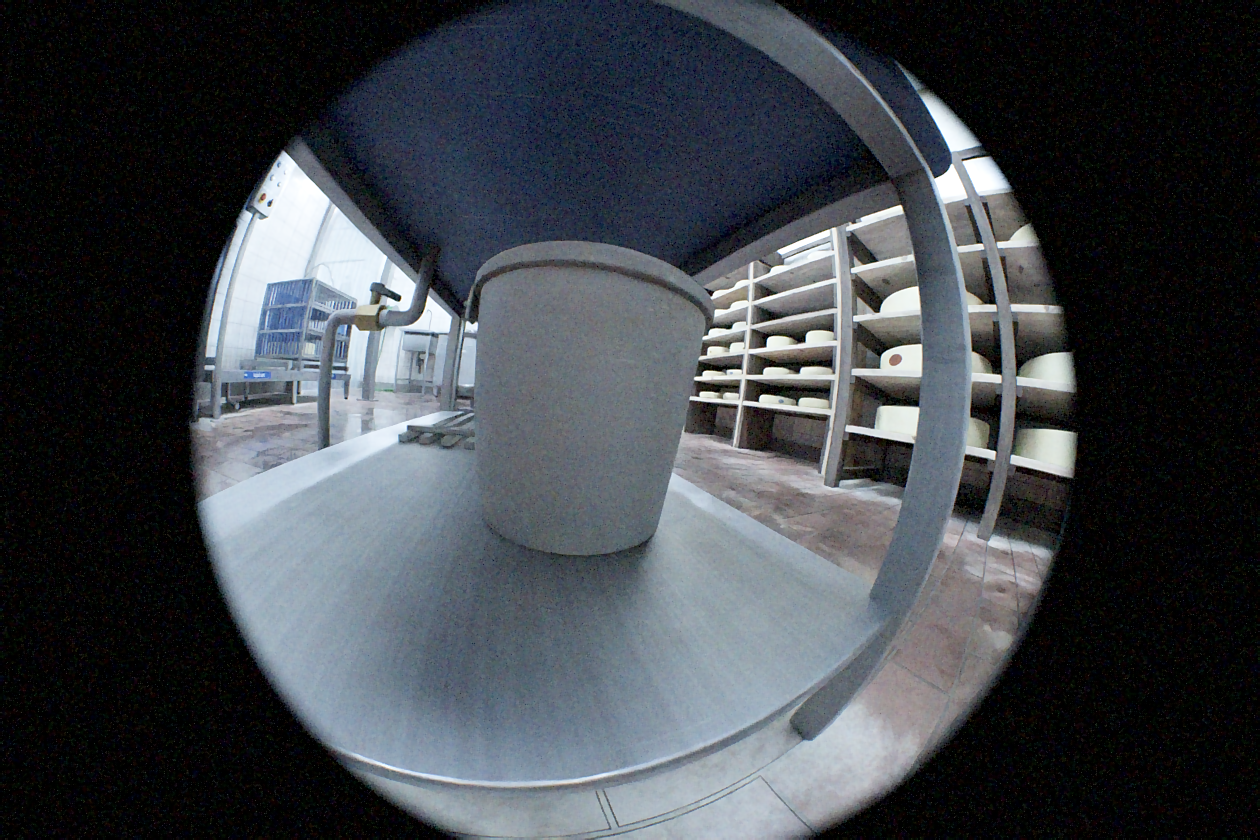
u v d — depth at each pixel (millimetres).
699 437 2702
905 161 80
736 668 91
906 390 1016
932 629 196
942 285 94
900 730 80
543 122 153
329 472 185
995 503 396
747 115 126
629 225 334
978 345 639
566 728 58
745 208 253
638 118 150
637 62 91
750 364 2157
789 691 74
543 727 57
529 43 65
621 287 149
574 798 79
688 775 105
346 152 101
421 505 193
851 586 147
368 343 1828
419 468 274
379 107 72
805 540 565
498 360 161
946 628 183
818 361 1888
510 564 152
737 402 2263
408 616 85
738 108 121
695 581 163
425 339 3178
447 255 418
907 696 115
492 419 168
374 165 143
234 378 442
